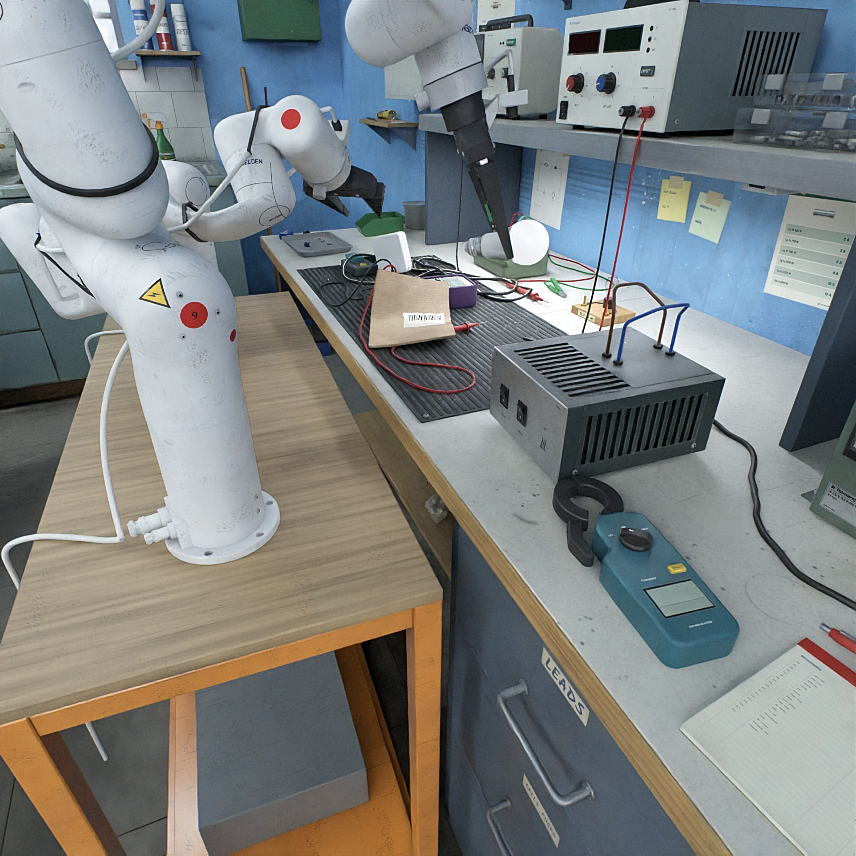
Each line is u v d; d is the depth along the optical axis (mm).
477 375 882
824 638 466
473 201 1588
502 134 1115
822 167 586
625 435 636
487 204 747
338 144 792
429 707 667
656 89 772
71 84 387
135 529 608
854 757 378
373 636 577
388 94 2075
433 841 832
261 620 543
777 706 410
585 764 509
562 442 601
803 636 467
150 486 725
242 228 761
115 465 765
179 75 2640
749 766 374
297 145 728
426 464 700
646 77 783
